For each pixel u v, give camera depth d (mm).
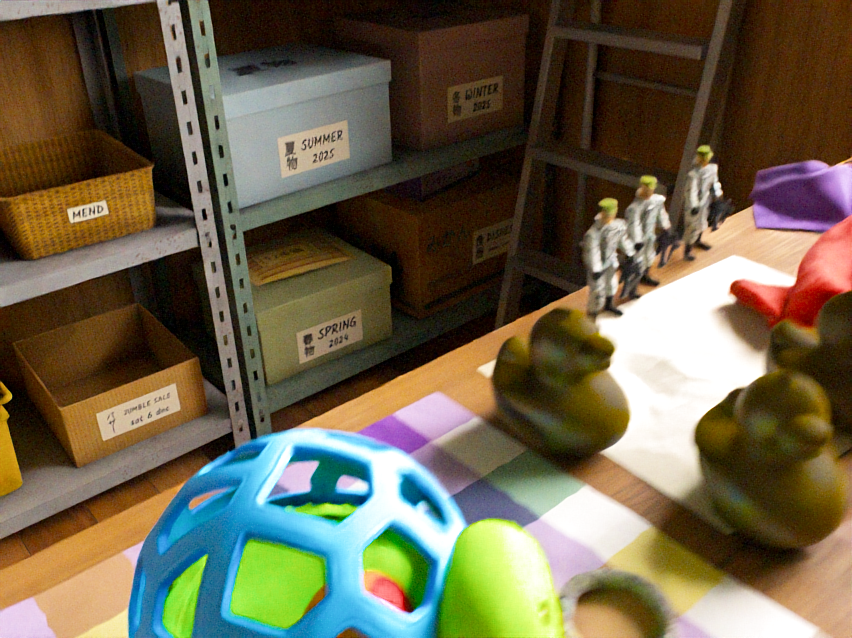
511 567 295
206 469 336
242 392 1599
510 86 1840
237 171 1456
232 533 284
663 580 409
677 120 1721
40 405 1590
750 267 715
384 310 1821
